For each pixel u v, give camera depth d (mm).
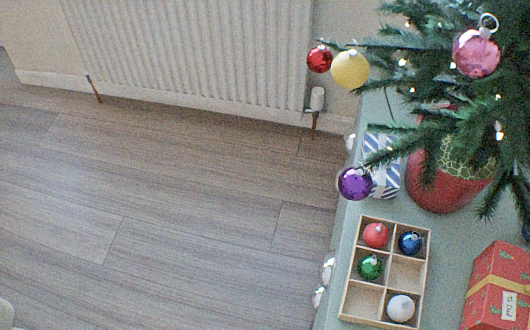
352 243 752
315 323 969
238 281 1199
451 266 716
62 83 1664
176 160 1458
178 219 1321
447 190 687
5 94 1706
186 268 1223
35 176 1426
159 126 1553
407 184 801
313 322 1122
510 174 516
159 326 1116
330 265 834
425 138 552
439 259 726
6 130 1570
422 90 454
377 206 796
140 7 1119
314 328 957
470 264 716
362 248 713
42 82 1693
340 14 1102
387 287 667
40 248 1254
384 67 634
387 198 801
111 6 1141
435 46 487
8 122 1597
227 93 1355
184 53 1247
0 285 1167
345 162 1322
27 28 1428
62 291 1168
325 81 1335
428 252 699
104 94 1661
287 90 1281
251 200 1360
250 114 1548
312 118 1481
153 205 1352
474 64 320
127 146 1500
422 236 750
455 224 767
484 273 630
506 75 483
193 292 1179
